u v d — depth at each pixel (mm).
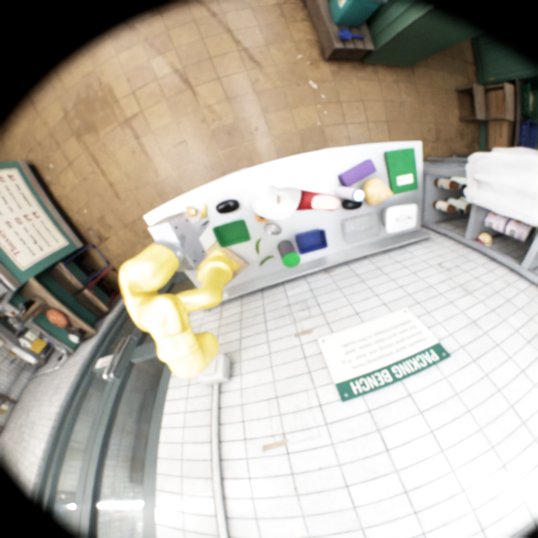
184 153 913
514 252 528
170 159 911
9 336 594
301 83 710
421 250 720
